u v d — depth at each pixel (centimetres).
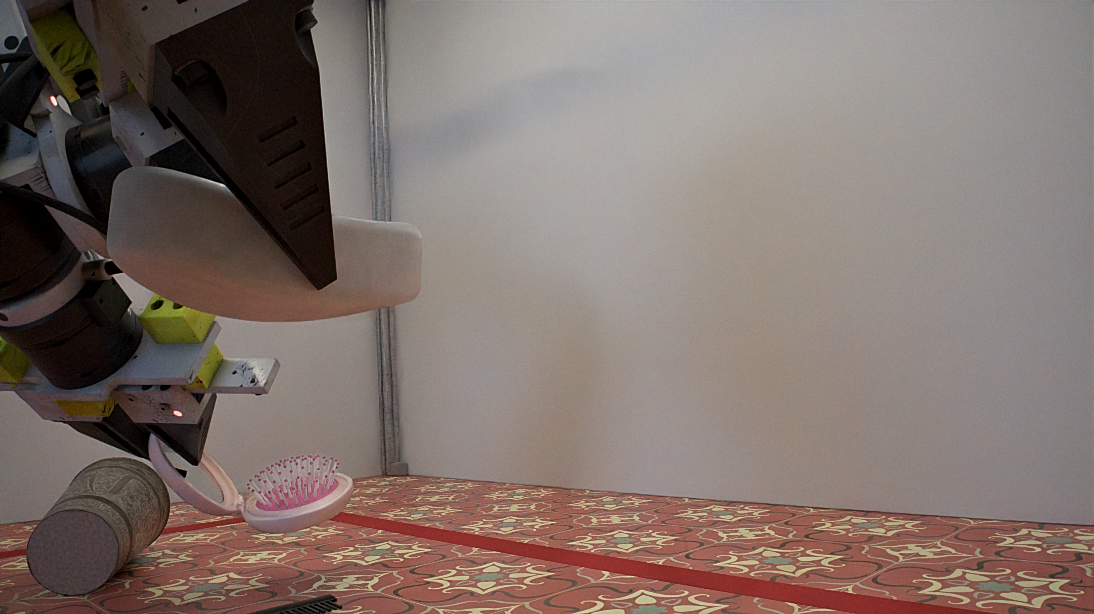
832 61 69.2
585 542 61.1
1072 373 55.6
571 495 85.8
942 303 62.3
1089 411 54.8
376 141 117.5
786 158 72.3
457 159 106.8
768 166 73.6
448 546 62.3
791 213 71.9
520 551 59.1
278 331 106.2
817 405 69.7
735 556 53.6
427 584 50.7
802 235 71.1
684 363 80.0
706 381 78.1
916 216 63.9
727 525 64.4
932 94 63.0
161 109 19.6
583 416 89.6
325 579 53.2
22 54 34.0
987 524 57.9
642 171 84.3
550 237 93.9
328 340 111.2
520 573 52.4
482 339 102.4
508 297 99.0
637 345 84.3
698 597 44.4
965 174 61.2
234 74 17.3
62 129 36.6
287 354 106.8
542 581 50.0
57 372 41.6
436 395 109.1
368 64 119.6
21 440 84.4
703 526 64.6
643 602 44.1
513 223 98.6
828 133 69.4
